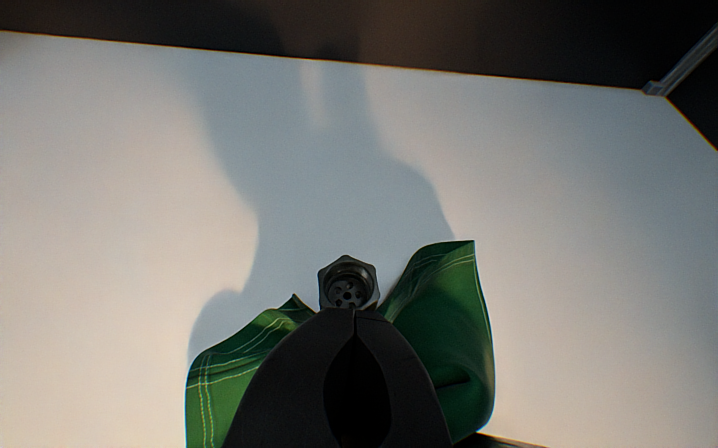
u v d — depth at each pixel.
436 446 0.079
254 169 0.338
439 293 0.258
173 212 0.297
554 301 0.280
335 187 0.334
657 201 0.369
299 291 0.263
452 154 0.384
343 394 0.132
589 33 0.450
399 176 0.353
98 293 0.246
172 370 0.220
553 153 0.404
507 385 0.235
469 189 0.352
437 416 0.087
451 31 0.449
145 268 0.262
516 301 0.276
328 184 0.336
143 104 0.384
